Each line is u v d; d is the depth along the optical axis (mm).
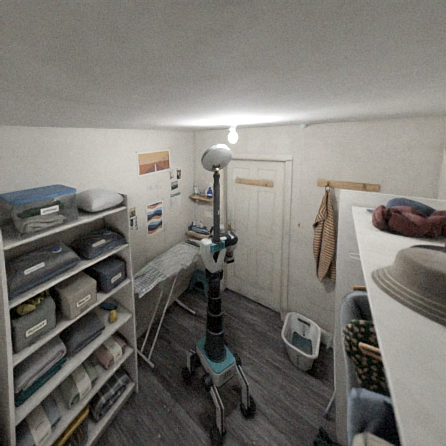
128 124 1530
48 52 284
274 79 445
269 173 2551
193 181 3152
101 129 1894
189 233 3025
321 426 1651
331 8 208
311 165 2193
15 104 643
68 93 518
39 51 280
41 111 792
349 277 1451
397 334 512
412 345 490
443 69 444
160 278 2106
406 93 678
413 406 389
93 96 561
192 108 834
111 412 1727
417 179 1761
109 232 1724
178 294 2972
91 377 1611
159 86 478
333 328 2252
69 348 1504
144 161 2333
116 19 211
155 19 213
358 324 895
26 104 646
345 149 2007
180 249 2660
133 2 186
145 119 1210
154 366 2064
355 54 328
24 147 1437
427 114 1527
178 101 673
